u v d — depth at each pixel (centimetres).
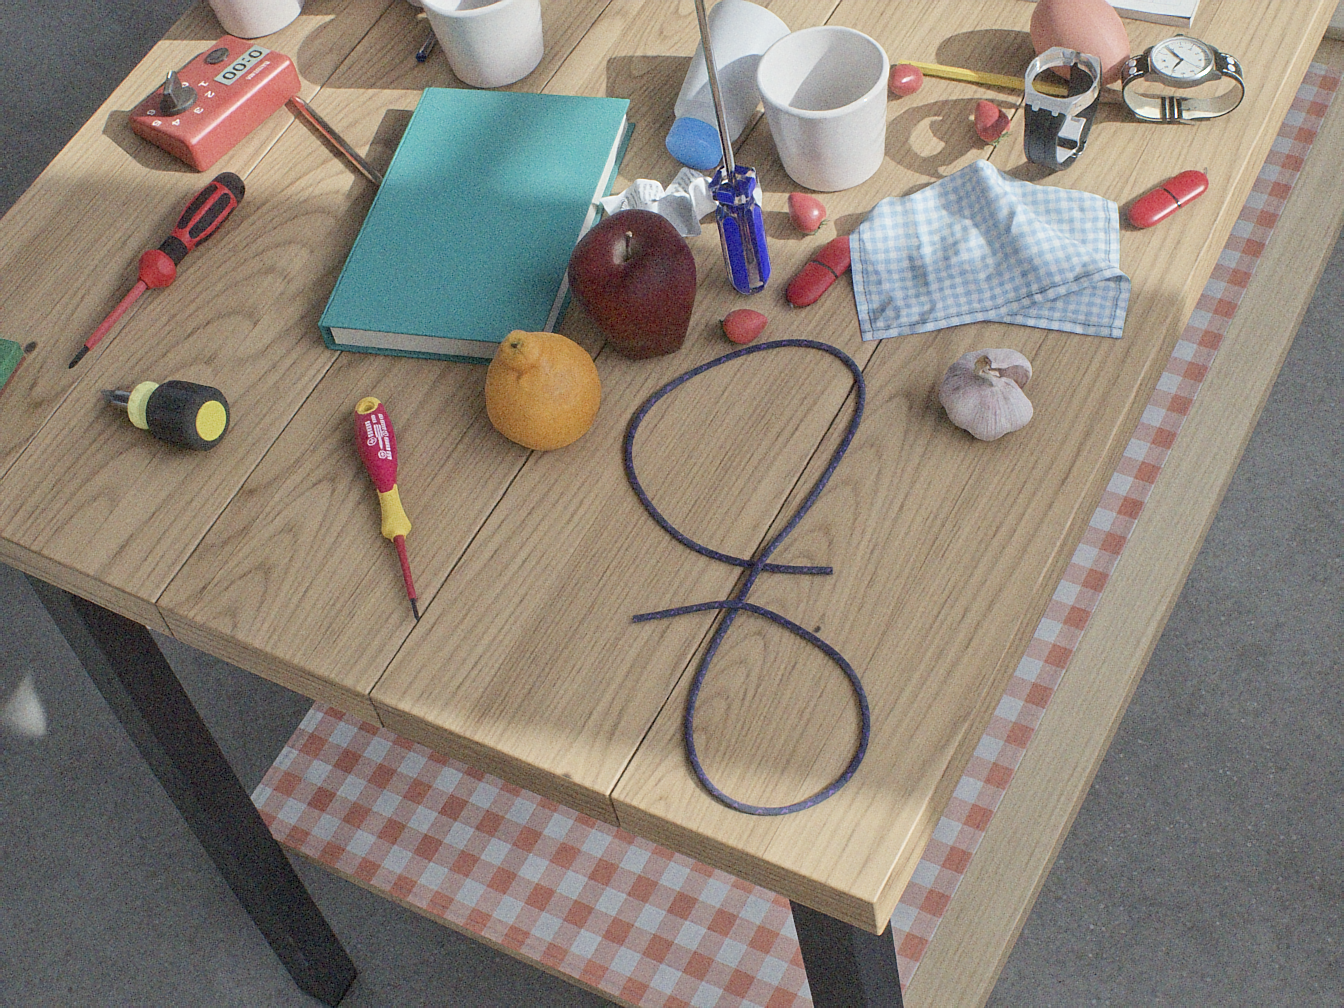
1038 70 138.6
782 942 180.1
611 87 152.4
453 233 142.4
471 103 149.9
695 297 139.1
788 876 114.6
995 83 146.5
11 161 300.3
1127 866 210.8
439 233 142.6
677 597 125.4
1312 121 227.7
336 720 200.1
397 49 158.5
